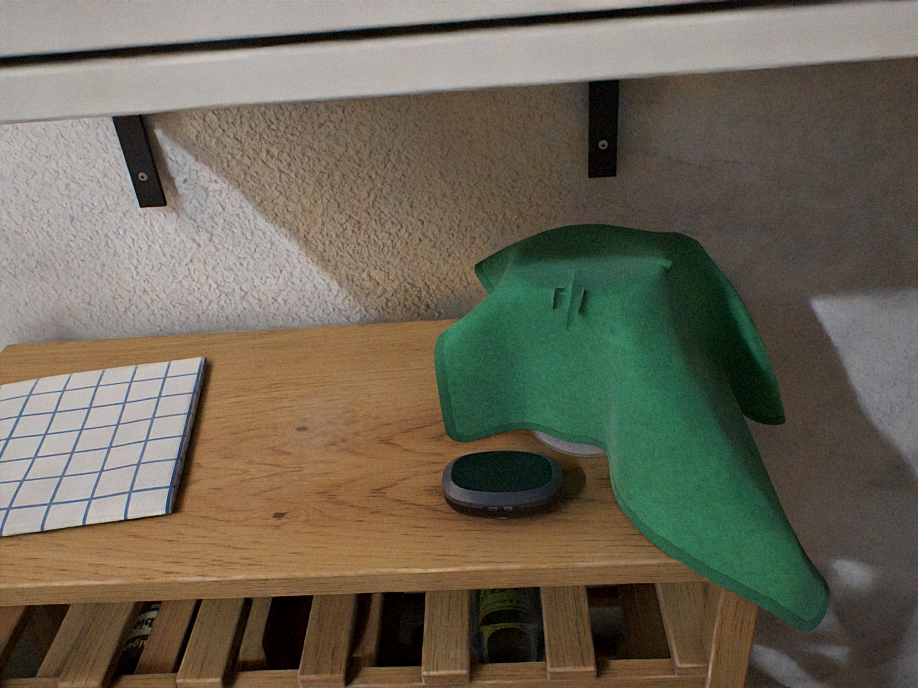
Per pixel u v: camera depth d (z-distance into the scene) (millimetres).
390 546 574
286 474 644
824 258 782
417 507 603
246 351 795
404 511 601
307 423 695
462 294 818
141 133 715
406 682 665
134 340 829
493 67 293
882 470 928
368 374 747
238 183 752
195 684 666
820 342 837
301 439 678
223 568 570
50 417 721
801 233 768
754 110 704
